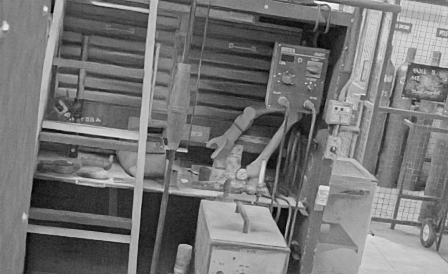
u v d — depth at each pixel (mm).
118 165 4046
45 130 4515
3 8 1025
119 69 3184
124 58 4006
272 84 3690
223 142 3996
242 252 2927
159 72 4056
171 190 3746
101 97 4046
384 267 5904
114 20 3990
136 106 4080
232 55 4066
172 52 4024
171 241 4776
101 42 3972
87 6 3918
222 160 4153
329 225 4488
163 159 3882
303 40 3695
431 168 6966
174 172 3746
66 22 3928
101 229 4709
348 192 4712
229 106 4148
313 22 3593
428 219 6529
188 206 4729
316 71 3659
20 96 1300
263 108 3921
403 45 8346
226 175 3586
